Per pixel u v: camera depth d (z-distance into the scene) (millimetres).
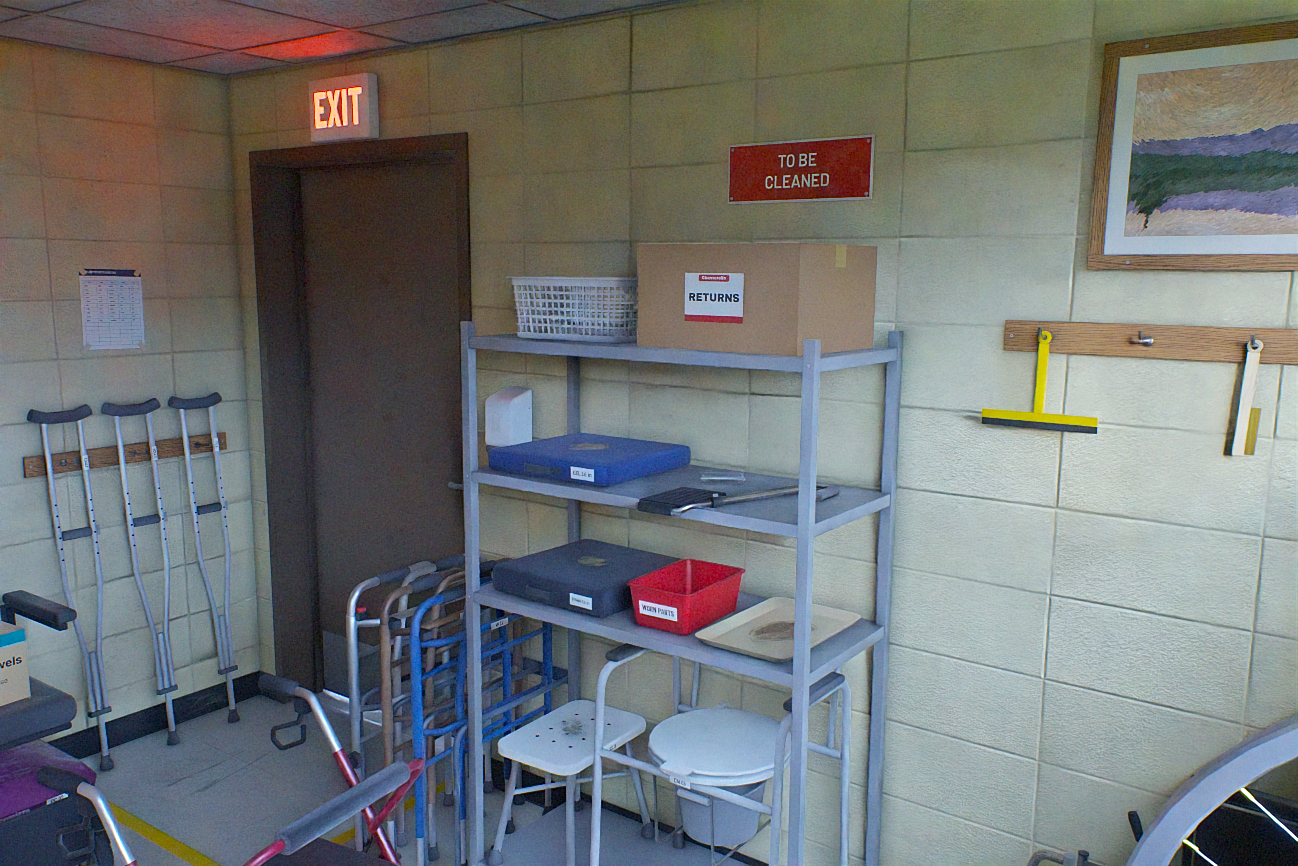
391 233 3857
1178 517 2270
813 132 2651
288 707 4297
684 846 3135
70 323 3668
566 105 3100
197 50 3568
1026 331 2390
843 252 2389
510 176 3263
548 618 2765
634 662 3215
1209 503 2231
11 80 3449
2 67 3425
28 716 2952
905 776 2727
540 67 3139
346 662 4339
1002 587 2514
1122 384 2301
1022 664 2509
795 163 2686
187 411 4044
